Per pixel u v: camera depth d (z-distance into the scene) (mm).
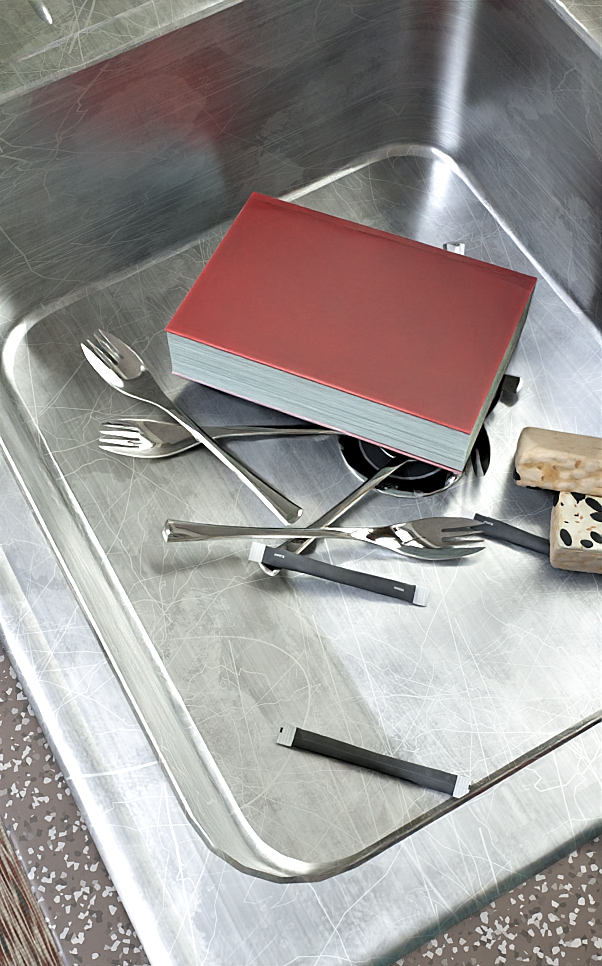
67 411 726
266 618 659
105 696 466
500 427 708
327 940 421
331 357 660
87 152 676
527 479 658
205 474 702
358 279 692
